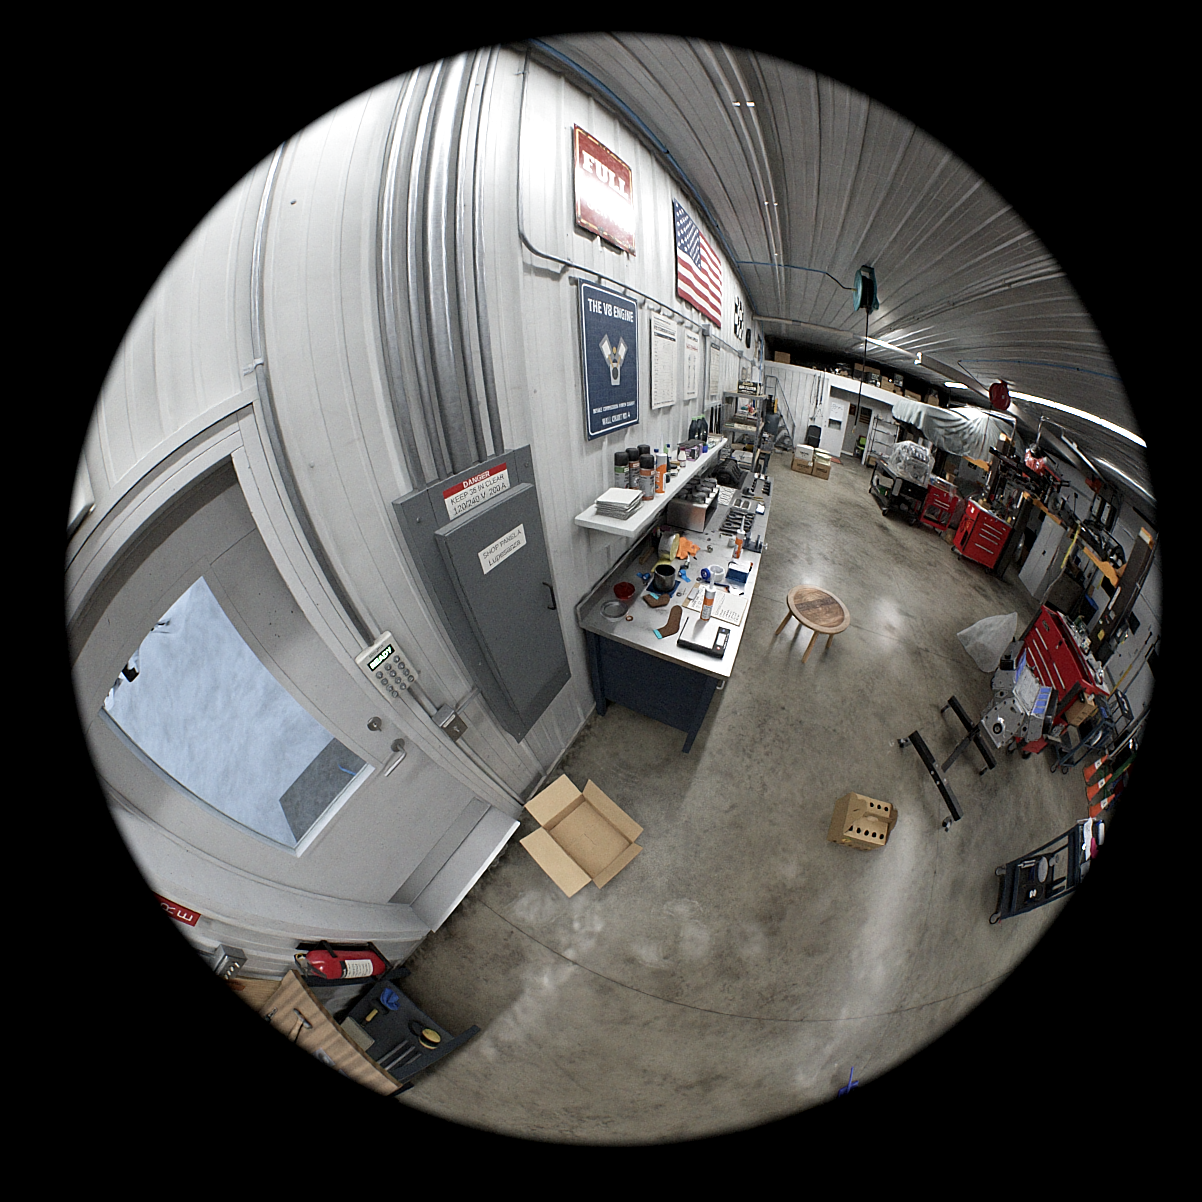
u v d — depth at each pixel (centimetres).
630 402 135.0
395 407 50.0
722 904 104.9
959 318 105.2
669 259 120.7
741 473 313.8
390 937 58.2
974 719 143.8
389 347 38.2
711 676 129.3
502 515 72.4
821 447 857.3
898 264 92.8
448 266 41.1
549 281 68.1
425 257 32.2
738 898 106.1
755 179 67.5
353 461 46.2
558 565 127.6
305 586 42.4
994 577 308.6
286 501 34.3
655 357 142.5
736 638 138.9
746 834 136.0
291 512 35.9
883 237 69.6
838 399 738.8
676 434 210.3
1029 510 207.8
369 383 42.2
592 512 127.2
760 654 243.1
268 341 18.2
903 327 230.7
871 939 56.7
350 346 34.4
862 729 174.5
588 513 126.6
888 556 359.6
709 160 58.1
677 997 62.1
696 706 153.1
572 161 39.3
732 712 203.8
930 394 499.5
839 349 587.4
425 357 50.5
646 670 155.6
